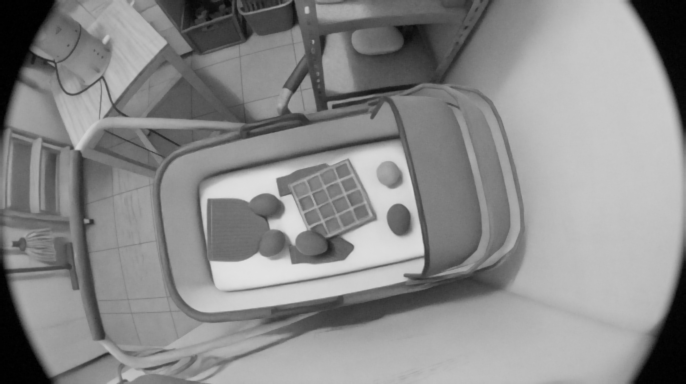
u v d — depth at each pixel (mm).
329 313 997
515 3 452
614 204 339
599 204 377
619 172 319
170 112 1469
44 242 954
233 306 633
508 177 543
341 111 635
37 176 930
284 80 1484
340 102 844
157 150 1324
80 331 1115
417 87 505
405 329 695
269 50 1505
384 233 782
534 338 433
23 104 884
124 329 1332
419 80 929
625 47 239
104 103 658
